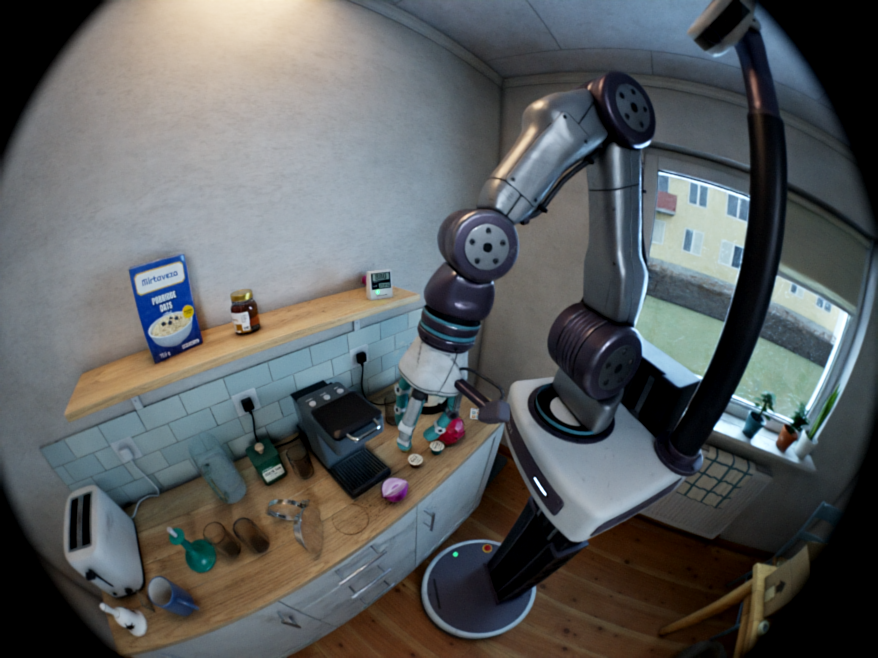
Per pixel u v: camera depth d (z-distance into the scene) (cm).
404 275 108.0
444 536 112.2
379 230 92.1
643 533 104.3
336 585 52.5
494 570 81.3
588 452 28.6
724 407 18.8
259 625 32.7
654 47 42.3
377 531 56.5
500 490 155.1
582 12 41.3
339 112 64.4
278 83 47.4
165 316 40.7
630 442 29.0
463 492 103.7
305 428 71.4
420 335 26.5
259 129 50.3
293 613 41.1
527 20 55.2
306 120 58.5
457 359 26.4
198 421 58.2
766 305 13.7
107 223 29.0
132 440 40.9
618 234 23.7
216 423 63.2
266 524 51.7
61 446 20.1
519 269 146.1
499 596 72.1
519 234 140.0
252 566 39.3
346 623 71.3
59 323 22.2
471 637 58.2
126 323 38.7
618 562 91.9
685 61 39.3
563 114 17.8
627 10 30.9
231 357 48.8
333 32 48.7
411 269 109.9
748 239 14.7
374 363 108.7
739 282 16.7
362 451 76.7
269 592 34.5
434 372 26.0
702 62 33.5
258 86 44.1
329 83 57.5
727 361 18.3
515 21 57.4
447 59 82.8
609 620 60.2
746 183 54.3
